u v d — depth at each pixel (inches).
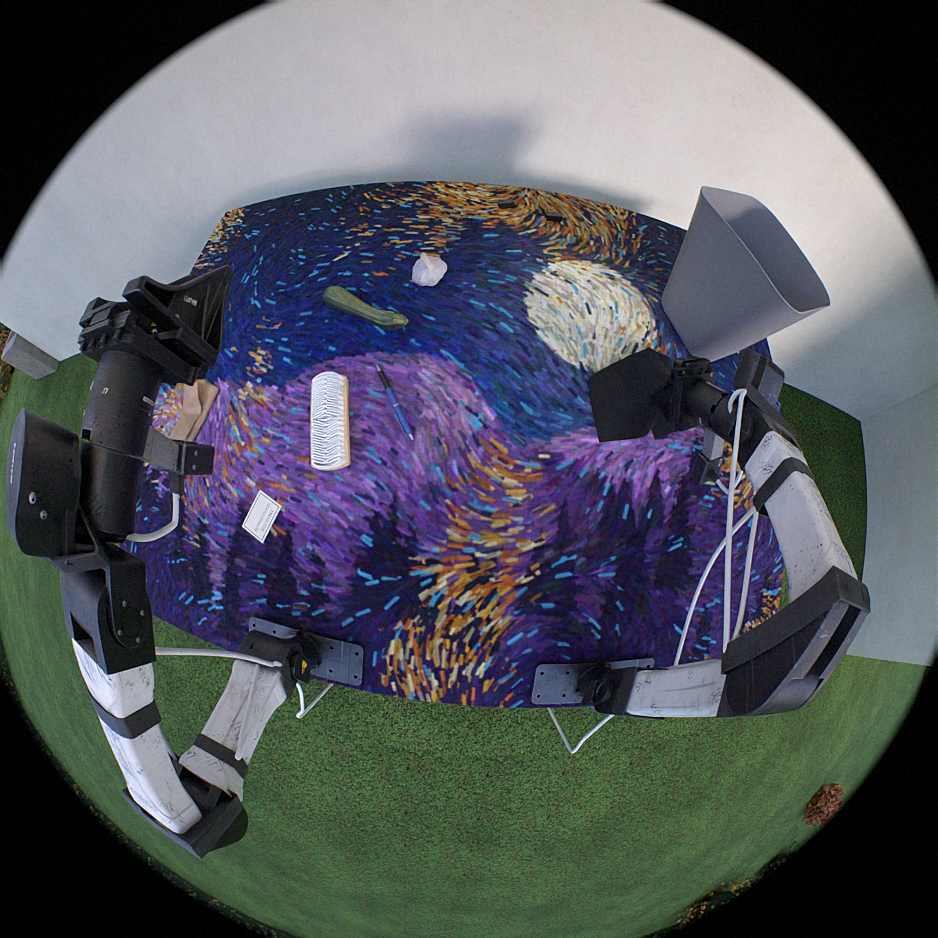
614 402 22.51
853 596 4.63
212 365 8.22
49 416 61.48
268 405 22.69
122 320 4.67
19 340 32.91
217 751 8.69
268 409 22.64
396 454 22.13
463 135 26.06
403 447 22.19
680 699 10.30
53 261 19.86
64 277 27.32
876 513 50.23
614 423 22.36
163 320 6.00
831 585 5.08
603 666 19.42
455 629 20.47
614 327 23.61
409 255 24.59
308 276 24.42
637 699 12.96
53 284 26.27
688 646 20.00
